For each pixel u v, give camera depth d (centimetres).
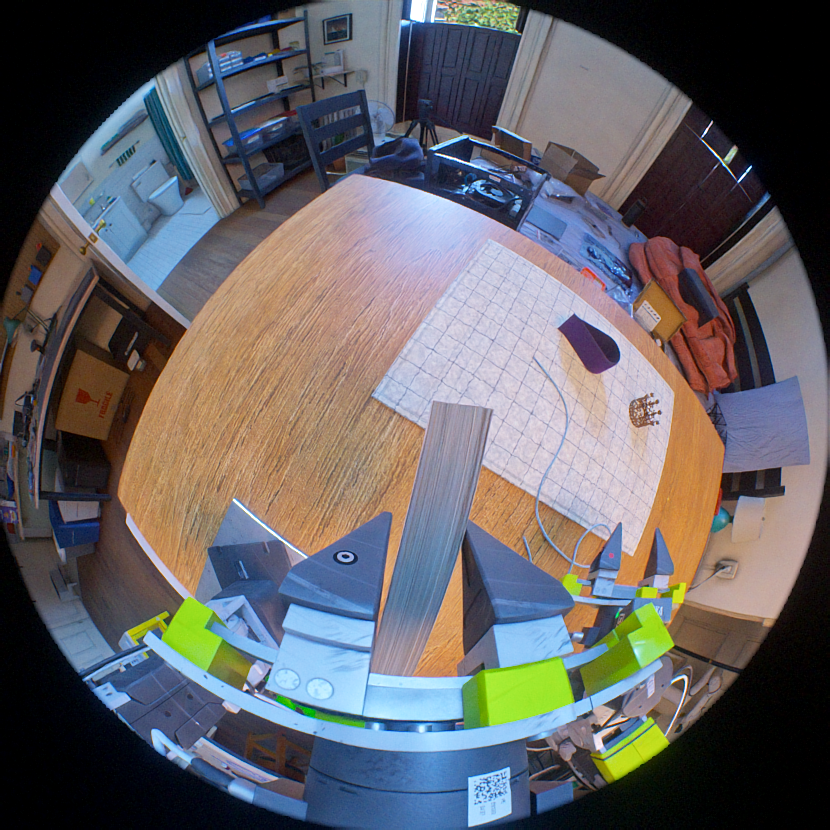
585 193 88.1
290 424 30.6
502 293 36.0
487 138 113.8
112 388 91.9
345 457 30.2
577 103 40.8
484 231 39.3
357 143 76.5
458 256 37.3
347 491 29.5
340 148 72.6
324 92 83.9
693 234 67.4
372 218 38.5
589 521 29.8
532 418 32.3
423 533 8.9
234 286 34.4
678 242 85.4
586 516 29.9
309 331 33.2
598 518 29.9
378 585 6.1
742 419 43.1
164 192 104.4
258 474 29.1
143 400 104.3
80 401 63.6
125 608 66.0
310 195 141.7
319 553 7.1
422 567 8.7
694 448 33.8
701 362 55.4
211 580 24.4
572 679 11.4
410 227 38.3
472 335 34.1
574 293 37.5
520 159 43.0
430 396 32.0
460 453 9.1
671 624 73.5
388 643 8.4
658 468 32.0
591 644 13.1
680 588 11.1
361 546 8.0
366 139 77.9
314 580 5.8
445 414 9.3
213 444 29.3
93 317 68.2
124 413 98.4
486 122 98.9
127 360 98.0
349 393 31.8
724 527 40.6
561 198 79.1
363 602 5.3
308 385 31.7
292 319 33.5
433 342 33.5
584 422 32.6
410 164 76.1
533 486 30.5
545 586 6.1
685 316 56.2
